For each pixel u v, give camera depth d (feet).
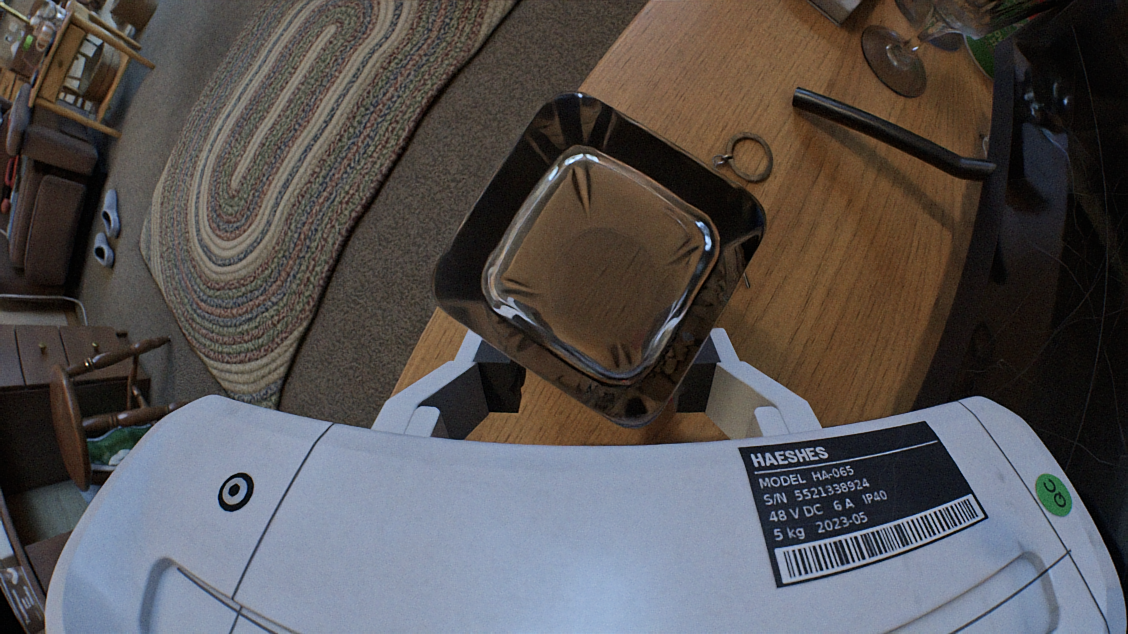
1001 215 0.422
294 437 0.167
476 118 2.567
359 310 2.421
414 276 2.458
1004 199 0.423
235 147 2.447
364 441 0.178
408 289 2.449
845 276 0.681
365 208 2.454
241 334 2.320
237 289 2.350
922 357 0.674
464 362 0.289
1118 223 0.200
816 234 0.686
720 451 0.191
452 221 2.499
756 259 0.677
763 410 0.248
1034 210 0.352
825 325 0.672
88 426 0.907
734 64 0.710
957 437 0.178
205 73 2.533
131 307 2.262
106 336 1.821
